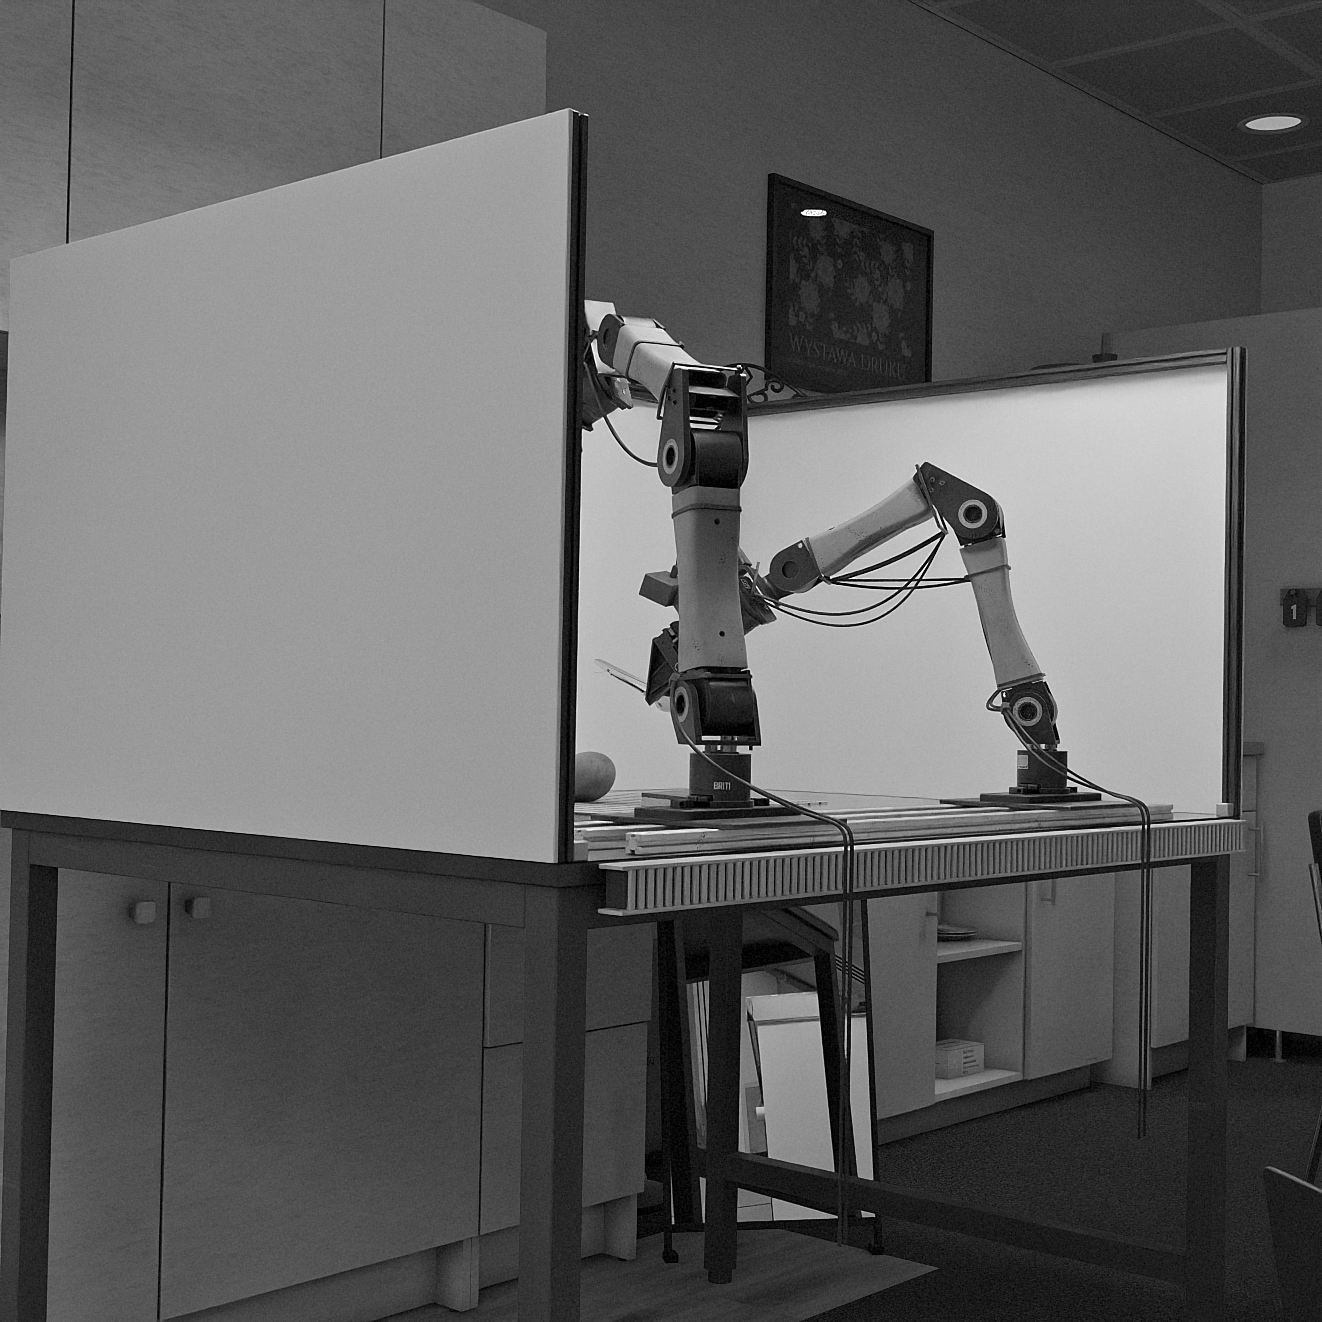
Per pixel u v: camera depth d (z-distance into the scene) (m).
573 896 1.697
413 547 1.800
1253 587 5.521
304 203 1.926
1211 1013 2.663
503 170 1.733
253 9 3.087
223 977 2.680
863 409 3.151
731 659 1.982
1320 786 5.373
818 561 2.526
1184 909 5.101
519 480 1.707
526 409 1.704
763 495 3.286
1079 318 5.756
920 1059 4.307
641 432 3.157
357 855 1.850
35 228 2.793
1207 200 6.414
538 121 1.705
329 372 1.891
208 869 2.027
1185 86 5.711
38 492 2.246
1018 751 2.462
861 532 2.511
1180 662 2.764
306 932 2.790
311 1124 2.797
